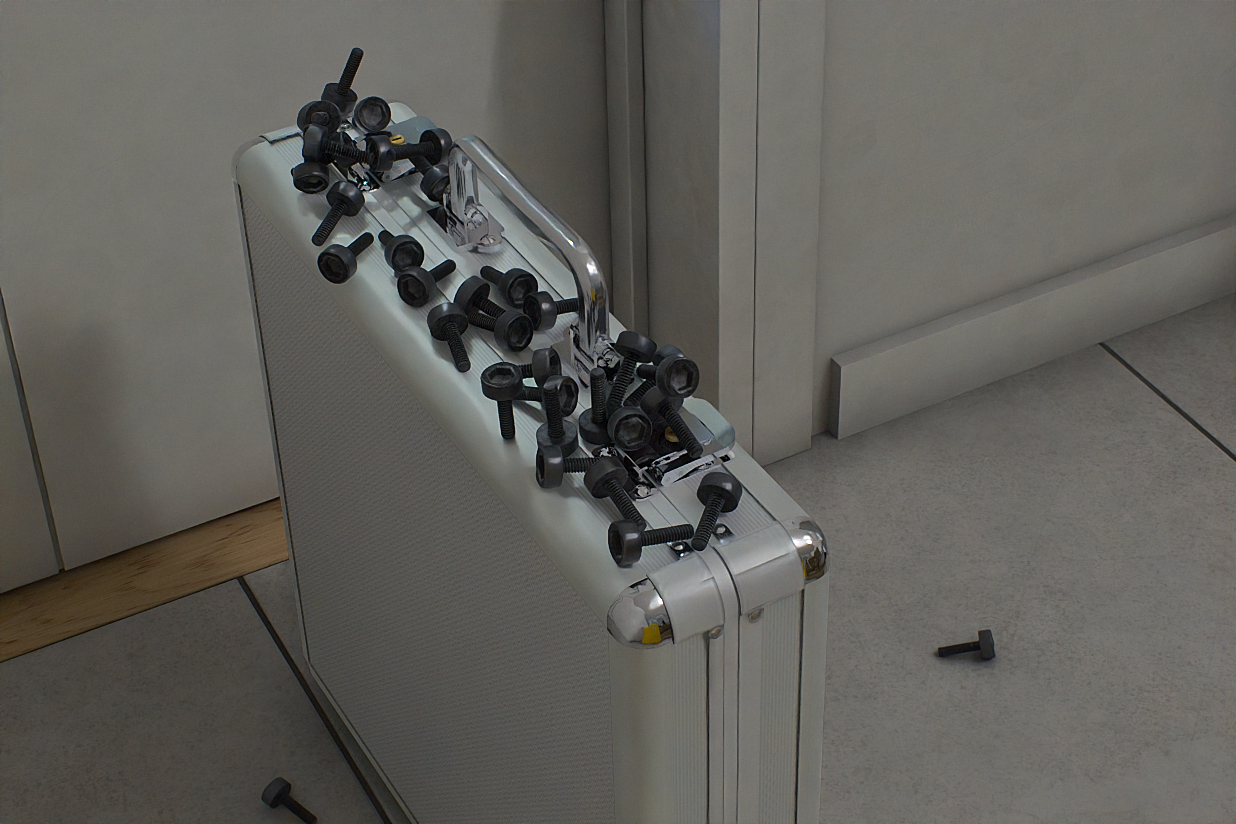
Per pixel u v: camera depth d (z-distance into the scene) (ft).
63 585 4.788
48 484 4.644
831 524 4.875
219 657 4.616
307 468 4.022
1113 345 5.320
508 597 3.300
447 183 3.616
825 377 5.017
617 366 3.284
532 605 3.220
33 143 4.213
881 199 4.803
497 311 3.372
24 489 4.623
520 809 3.588
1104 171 5.080
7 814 4.313
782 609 3.049
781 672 3.121
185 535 4.897
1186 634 4.600
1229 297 5.450
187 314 4.578
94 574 4.811
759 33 4.357
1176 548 4.792
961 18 4.632
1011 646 4.586
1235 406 5.141
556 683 3.241
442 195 3.613
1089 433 5.082
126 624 4.695
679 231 4.750
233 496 4.887
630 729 3.051
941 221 4.923
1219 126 5.179
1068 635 4.606
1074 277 5.191
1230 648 4.567
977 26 4.665
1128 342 5.328
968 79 4.733
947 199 4.895
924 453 5.044
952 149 4.821
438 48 4.516
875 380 5.038
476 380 3.295
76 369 4.525
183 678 4.573
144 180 4.366
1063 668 4.536
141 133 4.308
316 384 3.799
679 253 4.784
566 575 3.051
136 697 4.537
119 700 4.532
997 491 4.942
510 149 4.733
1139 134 5.068
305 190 3.658
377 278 3.485
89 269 4.415
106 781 4.370
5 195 4.244
